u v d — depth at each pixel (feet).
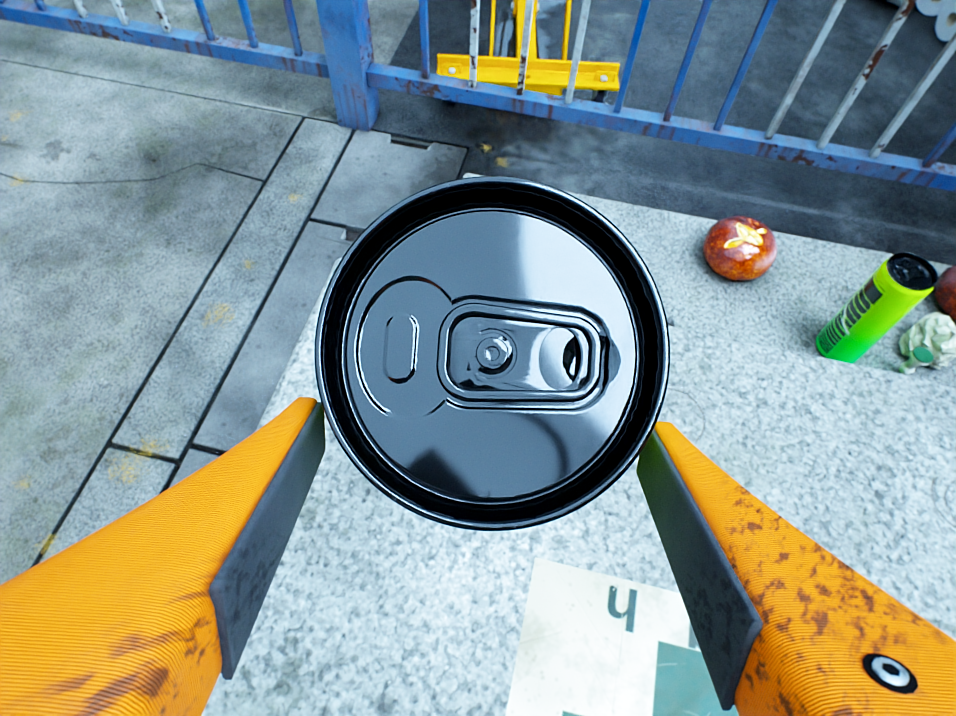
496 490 0.312
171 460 3.870
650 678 1.109
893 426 1.391
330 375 0.307
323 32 4.725
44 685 0.164
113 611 0.190
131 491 3.688
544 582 1.190
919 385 1.449
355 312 0.314
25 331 4.247
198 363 4.159
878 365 2.622
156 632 0.186
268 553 0.257
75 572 0.204
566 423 0.314
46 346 4.190
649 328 0.314
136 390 4.040
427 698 1.083
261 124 5.434
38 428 3.879
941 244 4.943
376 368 0.314
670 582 1.198
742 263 2.711
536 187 0.304
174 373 4.113
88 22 5.253
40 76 5.682
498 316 0.313
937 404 1.424
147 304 4.396
